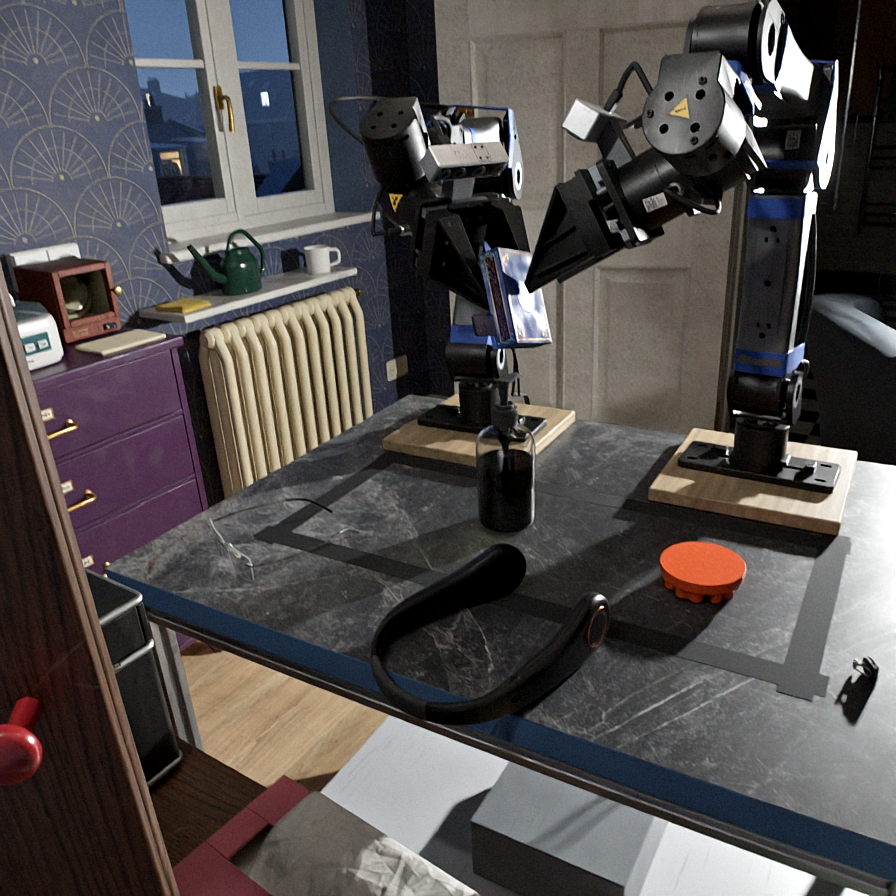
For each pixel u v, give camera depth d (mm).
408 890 505
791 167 798
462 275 769
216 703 1881
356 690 751
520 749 670
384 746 1415
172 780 685
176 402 1784
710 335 2563
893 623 715
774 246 844
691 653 692
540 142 2523
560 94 2454
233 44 2442
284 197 2744
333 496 1023
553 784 1174
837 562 815
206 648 2084
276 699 1884
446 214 754
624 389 2749
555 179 2560
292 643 751
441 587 747
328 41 2703
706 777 562
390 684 646
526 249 785
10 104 1765
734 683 653
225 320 2415
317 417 2623
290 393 2471
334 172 2896
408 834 1235
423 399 1360
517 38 2424
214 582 843
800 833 534
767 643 699
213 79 2392
